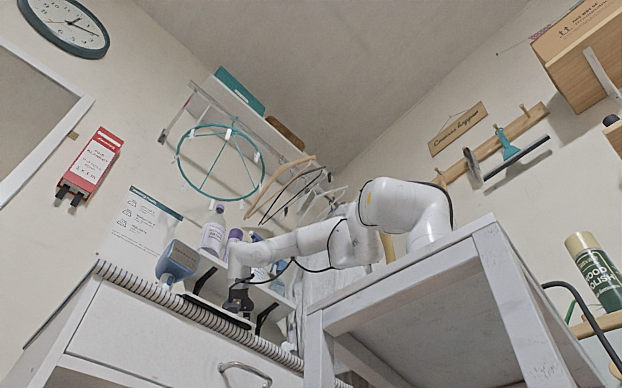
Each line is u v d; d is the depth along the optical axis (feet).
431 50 6.798
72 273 3.663
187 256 3.869
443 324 1.936
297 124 7.727
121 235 4.174
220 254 5.031
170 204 4.852
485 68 6.347
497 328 1.945
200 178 5.461
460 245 1.541
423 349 2.088
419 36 6.652
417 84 7.184
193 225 4.947
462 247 1.530
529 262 4.193
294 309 4.893
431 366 2.199
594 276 2.807
